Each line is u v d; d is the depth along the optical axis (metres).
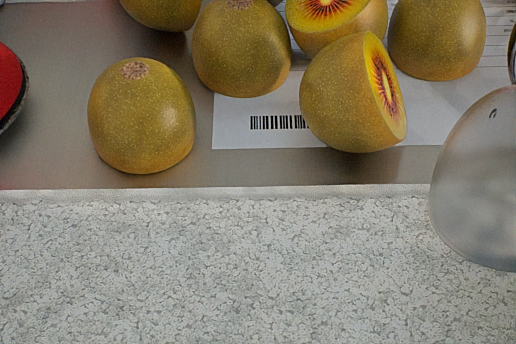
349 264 0.306
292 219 0.323
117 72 0.339
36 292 0.300
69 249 0.314
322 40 0.366
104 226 0.322
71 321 0.291
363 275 0.302
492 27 0.419
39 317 0.292
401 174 0.345
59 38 0.421
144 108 0.332
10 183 0.346
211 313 0.292
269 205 0.329
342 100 0.323
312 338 0.283
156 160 0.343
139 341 0.284
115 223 0.323
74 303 0.296
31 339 0.285
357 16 0.361
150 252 0.312
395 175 0.345
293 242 0.314
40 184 0.345
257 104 0.379
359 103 0.321
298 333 0.285
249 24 0.366
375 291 0.297
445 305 0.292
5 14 0.437
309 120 0.339
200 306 0.294
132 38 0.419
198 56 0.380
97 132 0.342
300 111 0.375
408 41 0.380
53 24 0.430
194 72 0.398
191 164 0.352
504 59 0.400
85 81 0.395
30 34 0.424
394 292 0.297
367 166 0.349
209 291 0.299
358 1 0.366
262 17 0.369
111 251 0.313
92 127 0.345
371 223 0.321
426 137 0.361
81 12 0.437
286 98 0.382
